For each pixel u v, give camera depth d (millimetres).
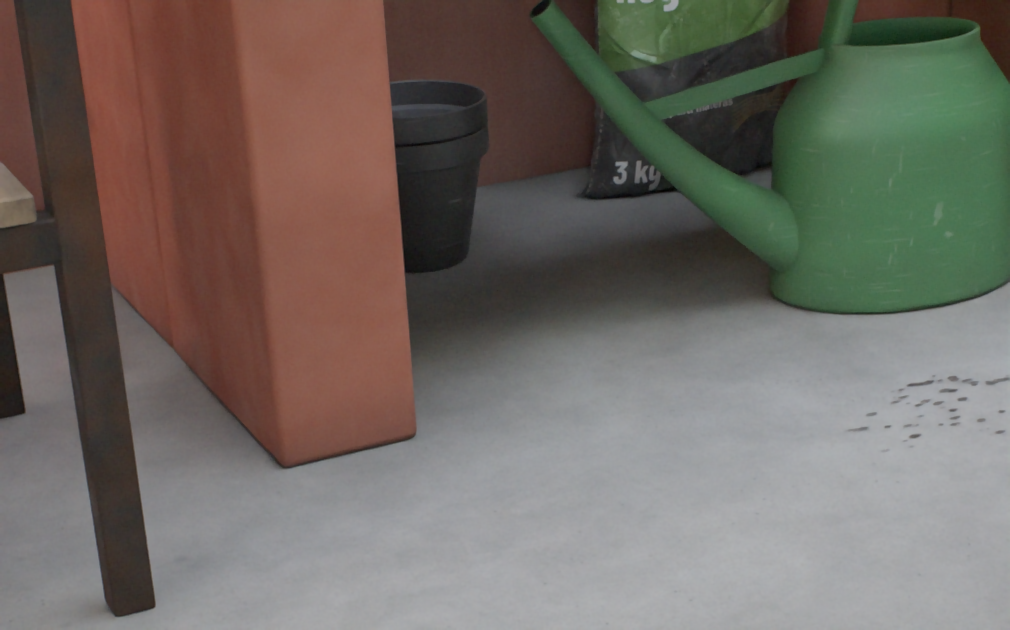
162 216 1455
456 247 1671
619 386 1416
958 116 1486
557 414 1374
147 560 1123
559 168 1934
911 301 1523
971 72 1499
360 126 1248
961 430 1318
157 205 1462
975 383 1391
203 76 1274
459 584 1147
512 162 1908
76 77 1013
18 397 1411
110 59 1497
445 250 1664
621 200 1837
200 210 1353
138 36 1405
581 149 1938
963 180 1503
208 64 1258
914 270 1514
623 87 1434
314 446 1310
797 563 1152
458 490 1266
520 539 1197
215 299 1368
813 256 1518
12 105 1670
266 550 1199
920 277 1518
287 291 1263
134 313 1607
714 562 1158
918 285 1520
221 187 1292
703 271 1640
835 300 1524
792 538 1182
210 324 1395
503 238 1747
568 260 1682
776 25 1836
